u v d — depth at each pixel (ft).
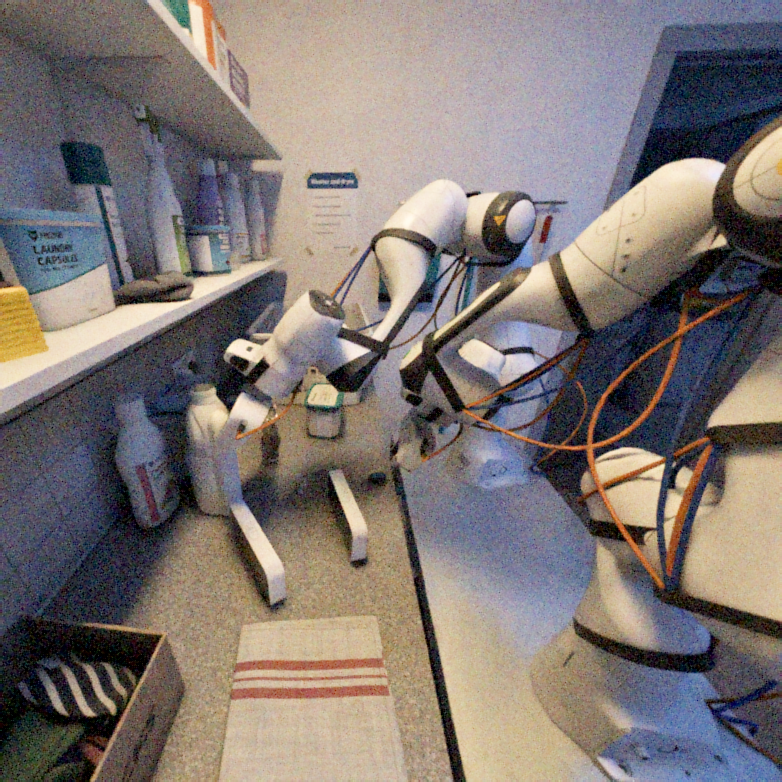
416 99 4.119
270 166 4.515
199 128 2.964
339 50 3.958
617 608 1.311
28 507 1.715
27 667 1.387
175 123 2.827
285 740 1.332
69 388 1.961
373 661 1.570
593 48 3.830
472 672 1.776
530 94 4.039
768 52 3.765
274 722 1.381
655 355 9.571
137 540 2.217
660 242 1.130
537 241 4.738
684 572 1.054
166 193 2.037
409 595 1.882
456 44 3.879
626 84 3.951
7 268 1.110
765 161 0.804
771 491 0.915
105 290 1.490
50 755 1.043
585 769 1.456
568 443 7.375
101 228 1.784
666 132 6.863
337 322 1.704
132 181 2.526
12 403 0.822
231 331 4.824
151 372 2.802
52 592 1.875
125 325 1.316
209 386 2.150
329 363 1.972
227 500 2.305
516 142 4.252
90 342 1.115
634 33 3.758
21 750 1.036
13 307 0.937
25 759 1.020
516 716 1.615
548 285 1.381
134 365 2.568
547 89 4.010
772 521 0.909
